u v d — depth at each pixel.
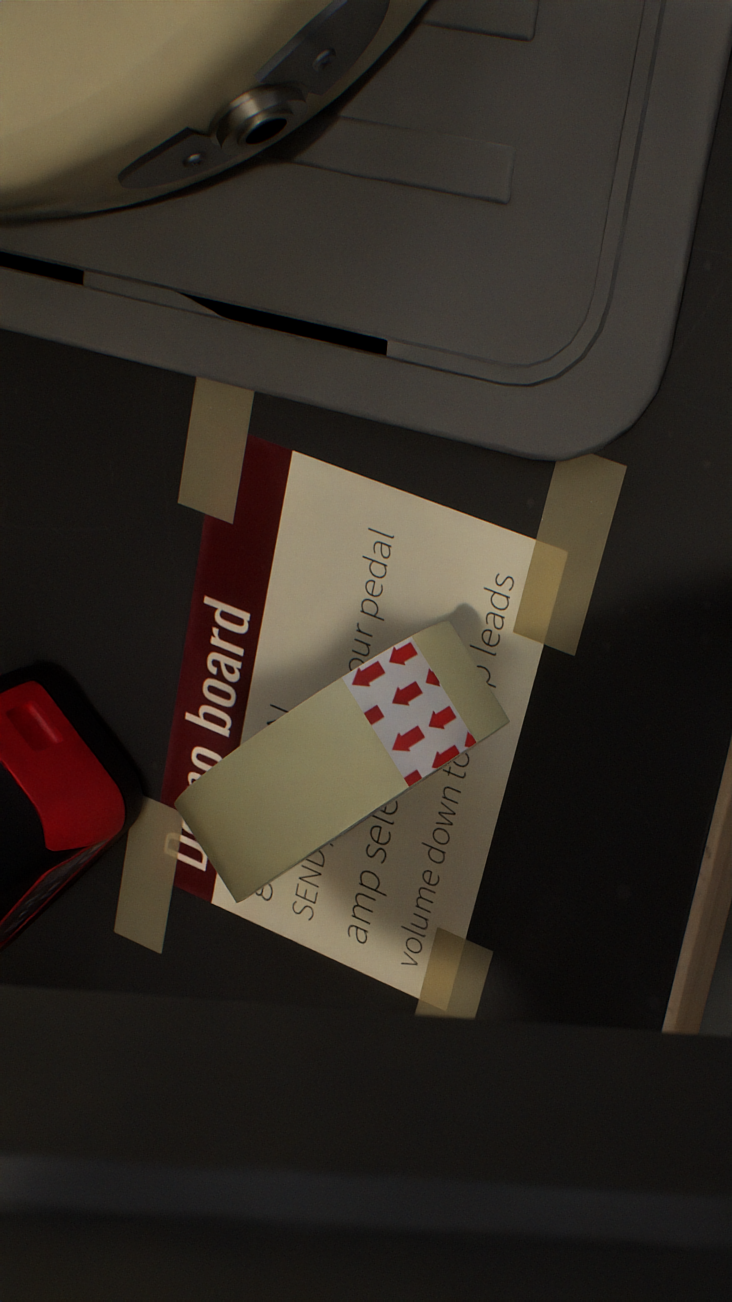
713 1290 0.086
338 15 0.218
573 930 0.287
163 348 0.276
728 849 0.284
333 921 0.308
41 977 0.344
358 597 0.281
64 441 0.296
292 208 0.258
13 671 0.304
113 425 0.290
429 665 0.243
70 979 0.341
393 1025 0.107
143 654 0.305
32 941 0.342
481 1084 0.100
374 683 0.236
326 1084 0.098
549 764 0.278
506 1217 0.088
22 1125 0.089
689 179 0.232
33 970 0.344
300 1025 0.105
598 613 0.265
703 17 0.224
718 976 1.062
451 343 0.255
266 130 0.236
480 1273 0.085
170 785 0.312
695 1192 0.090
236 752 0.237
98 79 0.217
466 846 0.290
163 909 0.323
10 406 0.298
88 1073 0.096
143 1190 0.087
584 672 0.270
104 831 0.301
